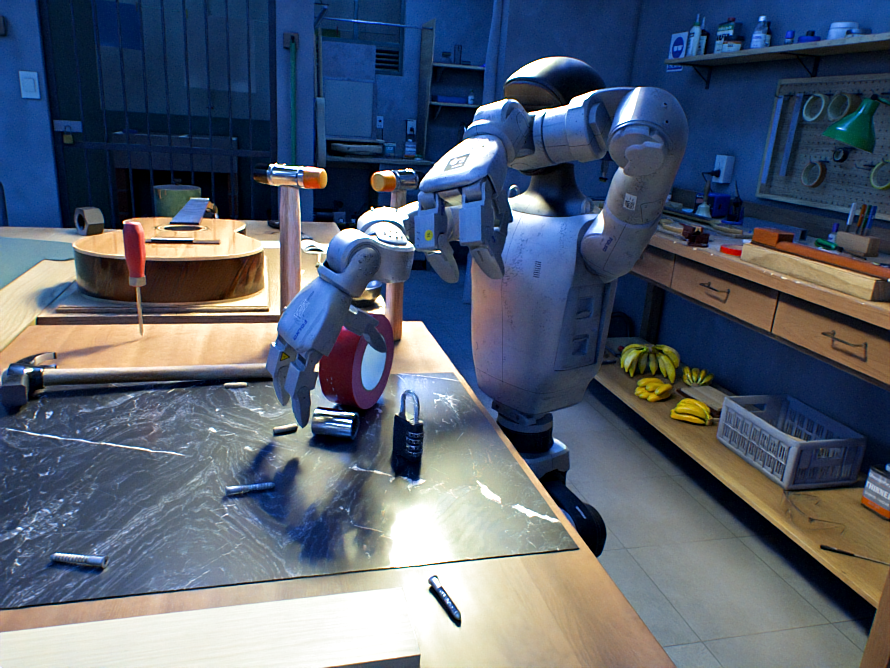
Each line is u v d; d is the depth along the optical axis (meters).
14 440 0.795
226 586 0.579
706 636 1.783
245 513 0.682
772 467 2.179
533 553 0.651
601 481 2.527
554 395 0.974
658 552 2.124
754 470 2.255
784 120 2.693
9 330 1.159
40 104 3.198
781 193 2.709
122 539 0.630
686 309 3.369
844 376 2.458
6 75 3.131
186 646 0.489
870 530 1.951
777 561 2.120
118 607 0.548
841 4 2.450
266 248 1.966
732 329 3.040
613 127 0.693
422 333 1.289
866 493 2.058
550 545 0.662
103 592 0.561
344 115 5.528
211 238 1.493
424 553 0.638
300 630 0.511
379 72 5.757
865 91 2.329
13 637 0.488
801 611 1.903
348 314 0.808
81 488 0.707
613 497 2.423
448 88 5.876
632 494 2.451
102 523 0.651
